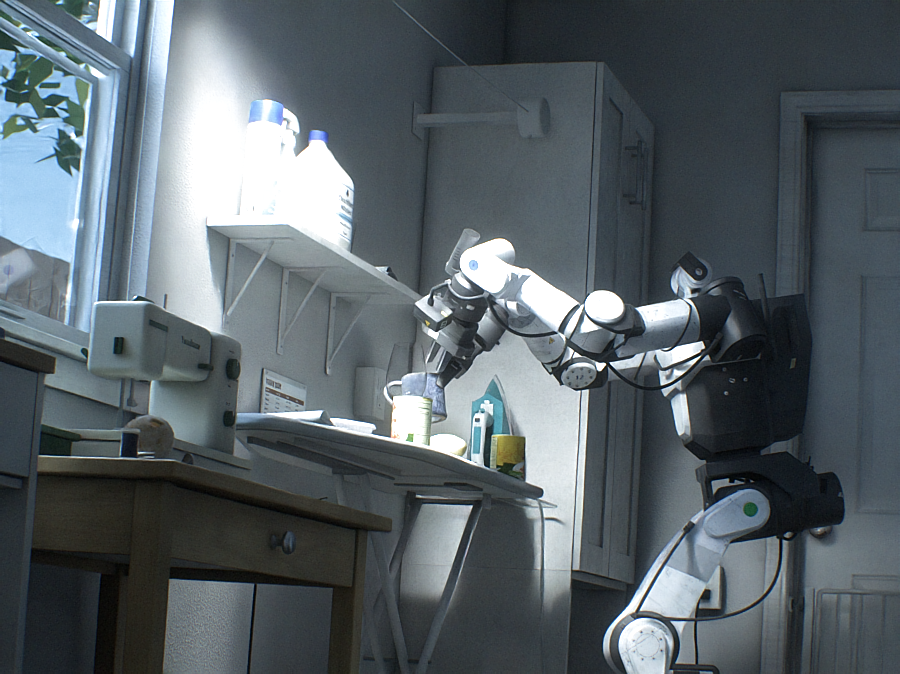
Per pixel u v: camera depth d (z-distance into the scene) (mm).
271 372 4014
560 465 4690
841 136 5339
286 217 3674
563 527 4660
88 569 3143
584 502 4671
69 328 3346
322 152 3996
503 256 3865
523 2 5594
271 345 4026
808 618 5046
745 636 5071
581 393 4717
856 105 5221
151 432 2637
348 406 4438
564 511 4666
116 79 3513
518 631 4647
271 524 2791
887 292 5223
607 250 4908
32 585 3110
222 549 2634
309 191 3938
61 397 3204
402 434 3728
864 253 5262
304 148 4186
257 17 3944
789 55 5318
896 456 5137
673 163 5367
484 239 4854
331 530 3009
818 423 5218
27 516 2391
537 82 4886
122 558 2999
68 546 2495
